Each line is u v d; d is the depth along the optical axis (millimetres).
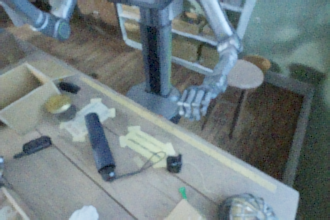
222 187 511
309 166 1150
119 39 2838
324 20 1498
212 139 1652
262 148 1581
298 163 1318
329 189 866
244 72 1257
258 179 522
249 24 1857
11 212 473
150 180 529
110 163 517
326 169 968
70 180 534
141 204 487
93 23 2934
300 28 1628
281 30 1725
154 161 566
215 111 1869
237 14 1862
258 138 1648
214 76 663
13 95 730
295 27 1645
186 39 2188
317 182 984
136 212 475
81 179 536
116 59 2531
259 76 1219
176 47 2236
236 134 1681
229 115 1830
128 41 2737
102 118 684
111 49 2707
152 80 1566
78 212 453
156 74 1489
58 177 541
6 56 907
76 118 687
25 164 571
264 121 1771
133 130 645
